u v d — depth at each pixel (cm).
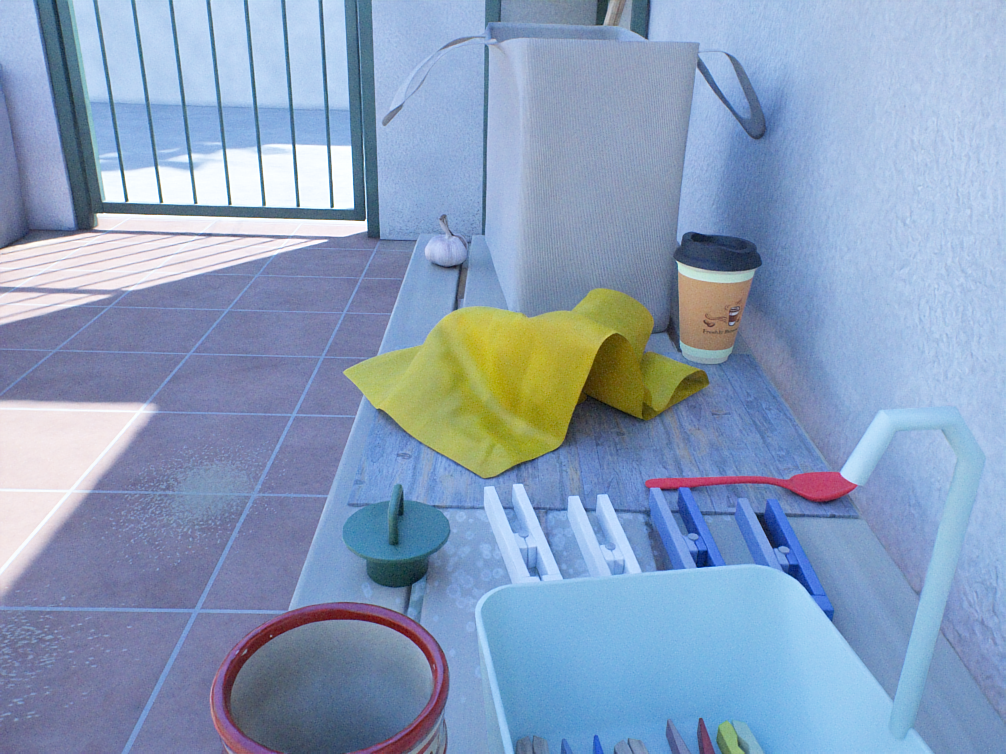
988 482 55.2
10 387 184.6
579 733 42.9
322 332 217.7
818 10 87.1
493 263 115.1
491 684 34.3
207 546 134.9
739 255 81.1
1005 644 53.2
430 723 29.1
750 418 75.9
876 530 70.9
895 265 68.6
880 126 72.1
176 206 296.1
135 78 579.8
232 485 151.2
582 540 57.2
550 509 62.2
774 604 41.7
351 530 54.0
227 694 30.0
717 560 54.6
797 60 92.8
